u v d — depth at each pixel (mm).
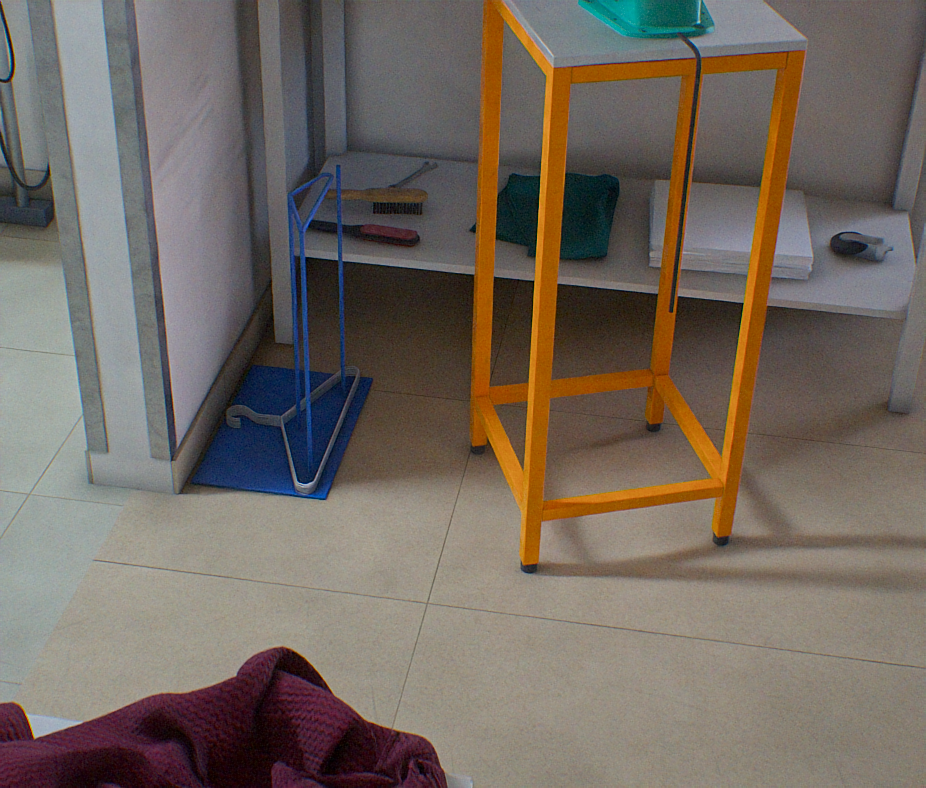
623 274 3050
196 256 2750
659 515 2767
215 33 2714
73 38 2317
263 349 3187
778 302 2994
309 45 3379
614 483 2842
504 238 3150
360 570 2617
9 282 3382
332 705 1015
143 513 2727
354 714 1009
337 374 3106
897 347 3268
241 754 1033
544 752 2287
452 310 3340
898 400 3047
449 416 3005
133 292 2549
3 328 3224
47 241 3542
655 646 2484
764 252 2378
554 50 2128
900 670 2455
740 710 2371
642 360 3195
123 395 2671
